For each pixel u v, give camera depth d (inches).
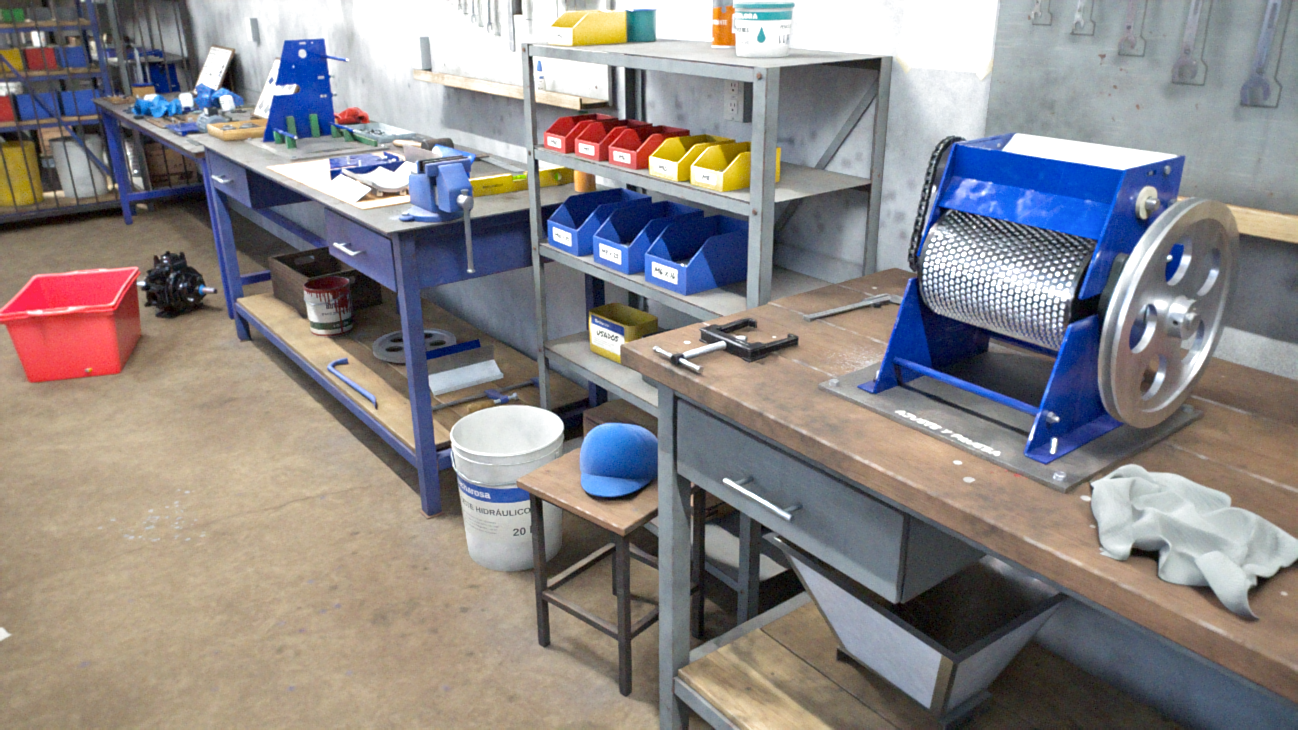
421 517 112.91
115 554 106.43
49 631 94.13
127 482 121.40
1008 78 70.85
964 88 75.26
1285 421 55.28
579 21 92.04
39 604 98.16
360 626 94.32
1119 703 72.30
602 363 104.00
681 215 95.27
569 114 119.96
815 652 78.03
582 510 79.89
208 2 232.41
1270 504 46.90
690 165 84.07
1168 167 50.83
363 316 154.58
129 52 259.58
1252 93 58.43
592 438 83.92
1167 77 62.08
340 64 175.39
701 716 74.69
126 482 121.40
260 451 128.82
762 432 57.68
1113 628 75.95
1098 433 53.07
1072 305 50.34
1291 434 53.77
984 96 74.05
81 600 98.71
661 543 73.26
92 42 275.43
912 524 53.37
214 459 126.86
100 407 142.38
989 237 54.15
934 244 56.34
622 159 90.03
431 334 144.28
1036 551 44.12
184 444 130.97
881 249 85.59
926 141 79.19
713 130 99.51
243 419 138.05
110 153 238.85
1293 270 59.97
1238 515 43.33
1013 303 52.67
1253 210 56.49
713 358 65.06
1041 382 59.98
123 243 228.08
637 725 81.63
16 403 144.03
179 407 142.08
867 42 81.56
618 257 94.06
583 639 92.14
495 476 97.78
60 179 248.99
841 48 83.90
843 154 86.50
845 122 84.96
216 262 212.40
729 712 71.99
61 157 245.11
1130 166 53.27
